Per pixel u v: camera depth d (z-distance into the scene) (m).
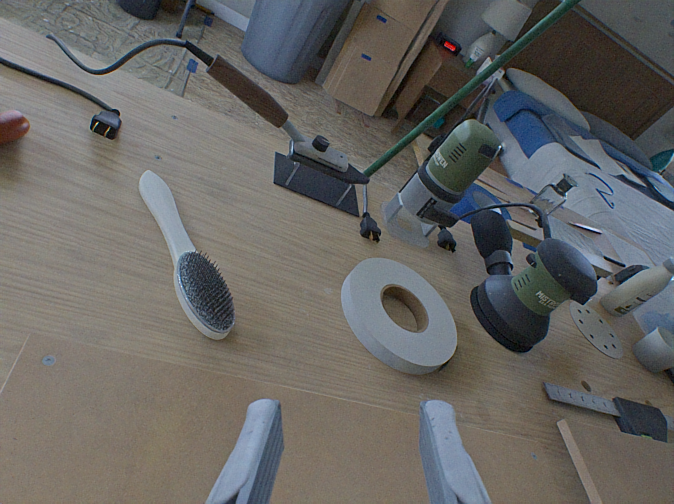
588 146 3.054
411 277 0.637
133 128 0.582
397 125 3.254
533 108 2.881
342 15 3.144
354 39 2.987
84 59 0.624
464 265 0.780
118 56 2.208
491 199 1.068
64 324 0.380
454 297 0.700
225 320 0.442
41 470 0.306
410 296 0.616
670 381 0.885
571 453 0.554
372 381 0.507
